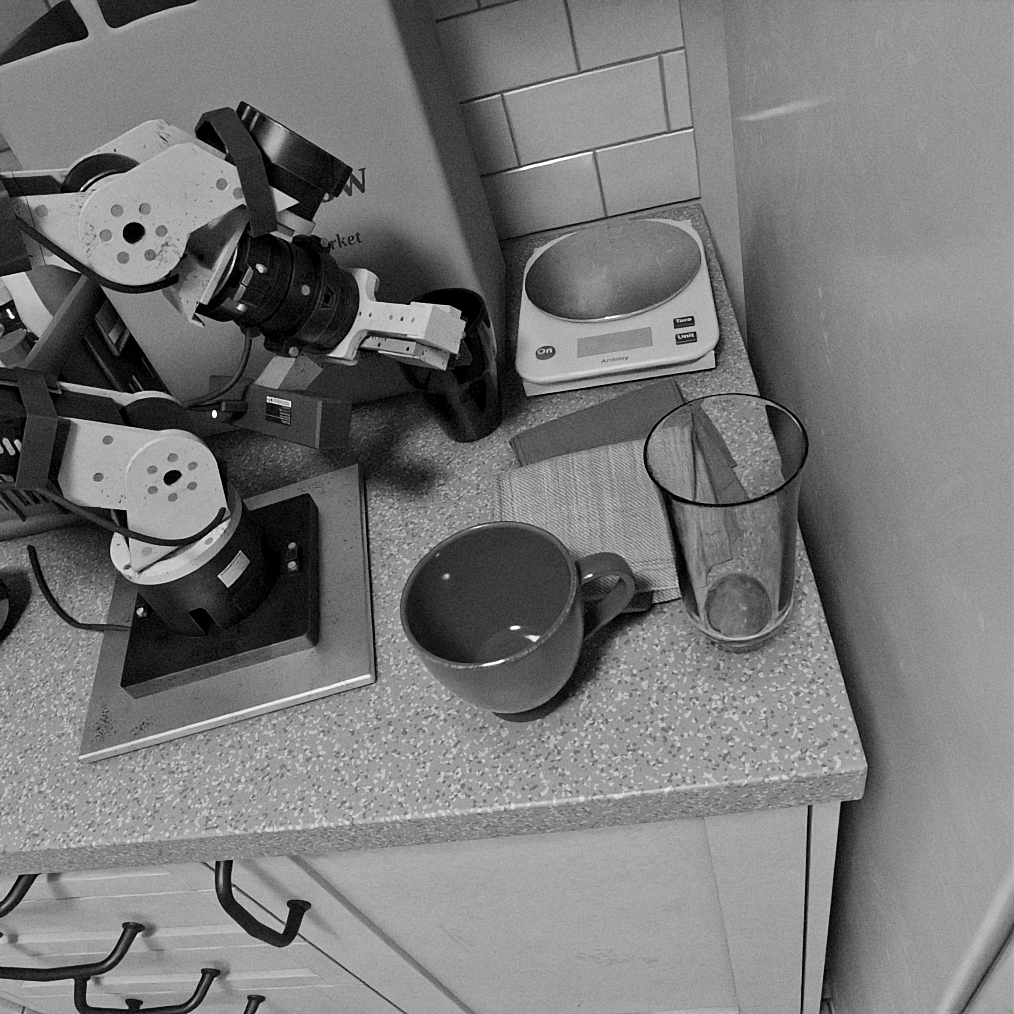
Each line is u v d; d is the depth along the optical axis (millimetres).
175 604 565
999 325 268
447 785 497
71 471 489
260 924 636
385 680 560
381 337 555
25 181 437
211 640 588
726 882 667
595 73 790
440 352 554
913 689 454
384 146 608
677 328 695
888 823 575
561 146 841
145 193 428
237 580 576
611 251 791
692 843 630
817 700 476
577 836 621
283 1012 1018
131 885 688
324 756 531
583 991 930
